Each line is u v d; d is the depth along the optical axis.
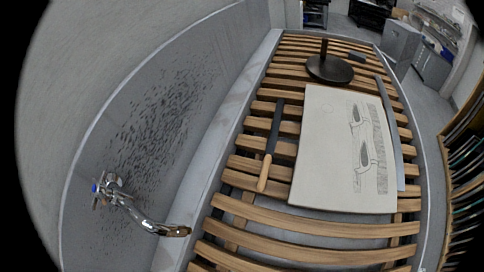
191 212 0.329
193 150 0.426
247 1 0.531
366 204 0.247
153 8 0.202
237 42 0.553
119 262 0.133
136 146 0.234
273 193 0.369
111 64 0.165
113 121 0.177
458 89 0.810
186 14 0.301
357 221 0.365
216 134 0.463
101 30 0.115
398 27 0.651
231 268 0.260
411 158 0.344
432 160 0.890
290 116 0.523
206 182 0.375
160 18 0.233
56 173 0.065
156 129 0.282
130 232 0.196
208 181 0.376
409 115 0.402
